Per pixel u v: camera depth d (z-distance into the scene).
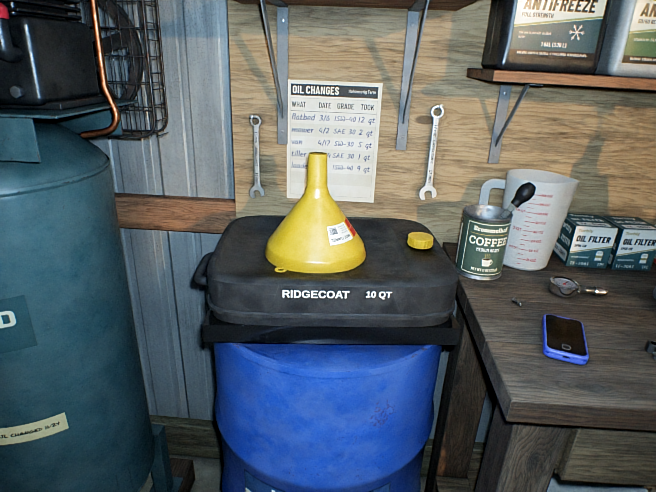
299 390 0.712
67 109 0.709
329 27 0.968
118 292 0.919
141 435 1.061
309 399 0.716
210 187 1.187
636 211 1.072
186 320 1.357
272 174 1.105
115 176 1.197
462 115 1.018
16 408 0.798
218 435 1.480
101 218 0.837
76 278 0.799
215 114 1.112
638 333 0.768
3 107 0.700
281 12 0.959
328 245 0.785
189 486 1.397
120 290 0.928
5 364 0.761
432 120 1.027
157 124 1.133
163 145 1.152
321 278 0.722
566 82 0.775
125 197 1.176
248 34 0.985
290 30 0.975
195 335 1.376
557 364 0.681
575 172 1.048
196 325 1.362
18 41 0.645
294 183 1.109
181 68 1.078
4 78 0.667
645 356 0.706
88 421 0.892
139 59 0.865
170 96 1.103
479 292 0.890
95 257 0.832
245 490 0.876
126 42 0.861
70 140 0.812
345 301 0.719
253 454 0.815
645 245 0.990
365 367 0.700
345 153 1.071
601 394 0.620
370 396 0.724
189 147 1.152
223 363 0.803
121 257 0.941
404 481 0.876
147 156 1.175
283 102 1.032
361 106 1.027
